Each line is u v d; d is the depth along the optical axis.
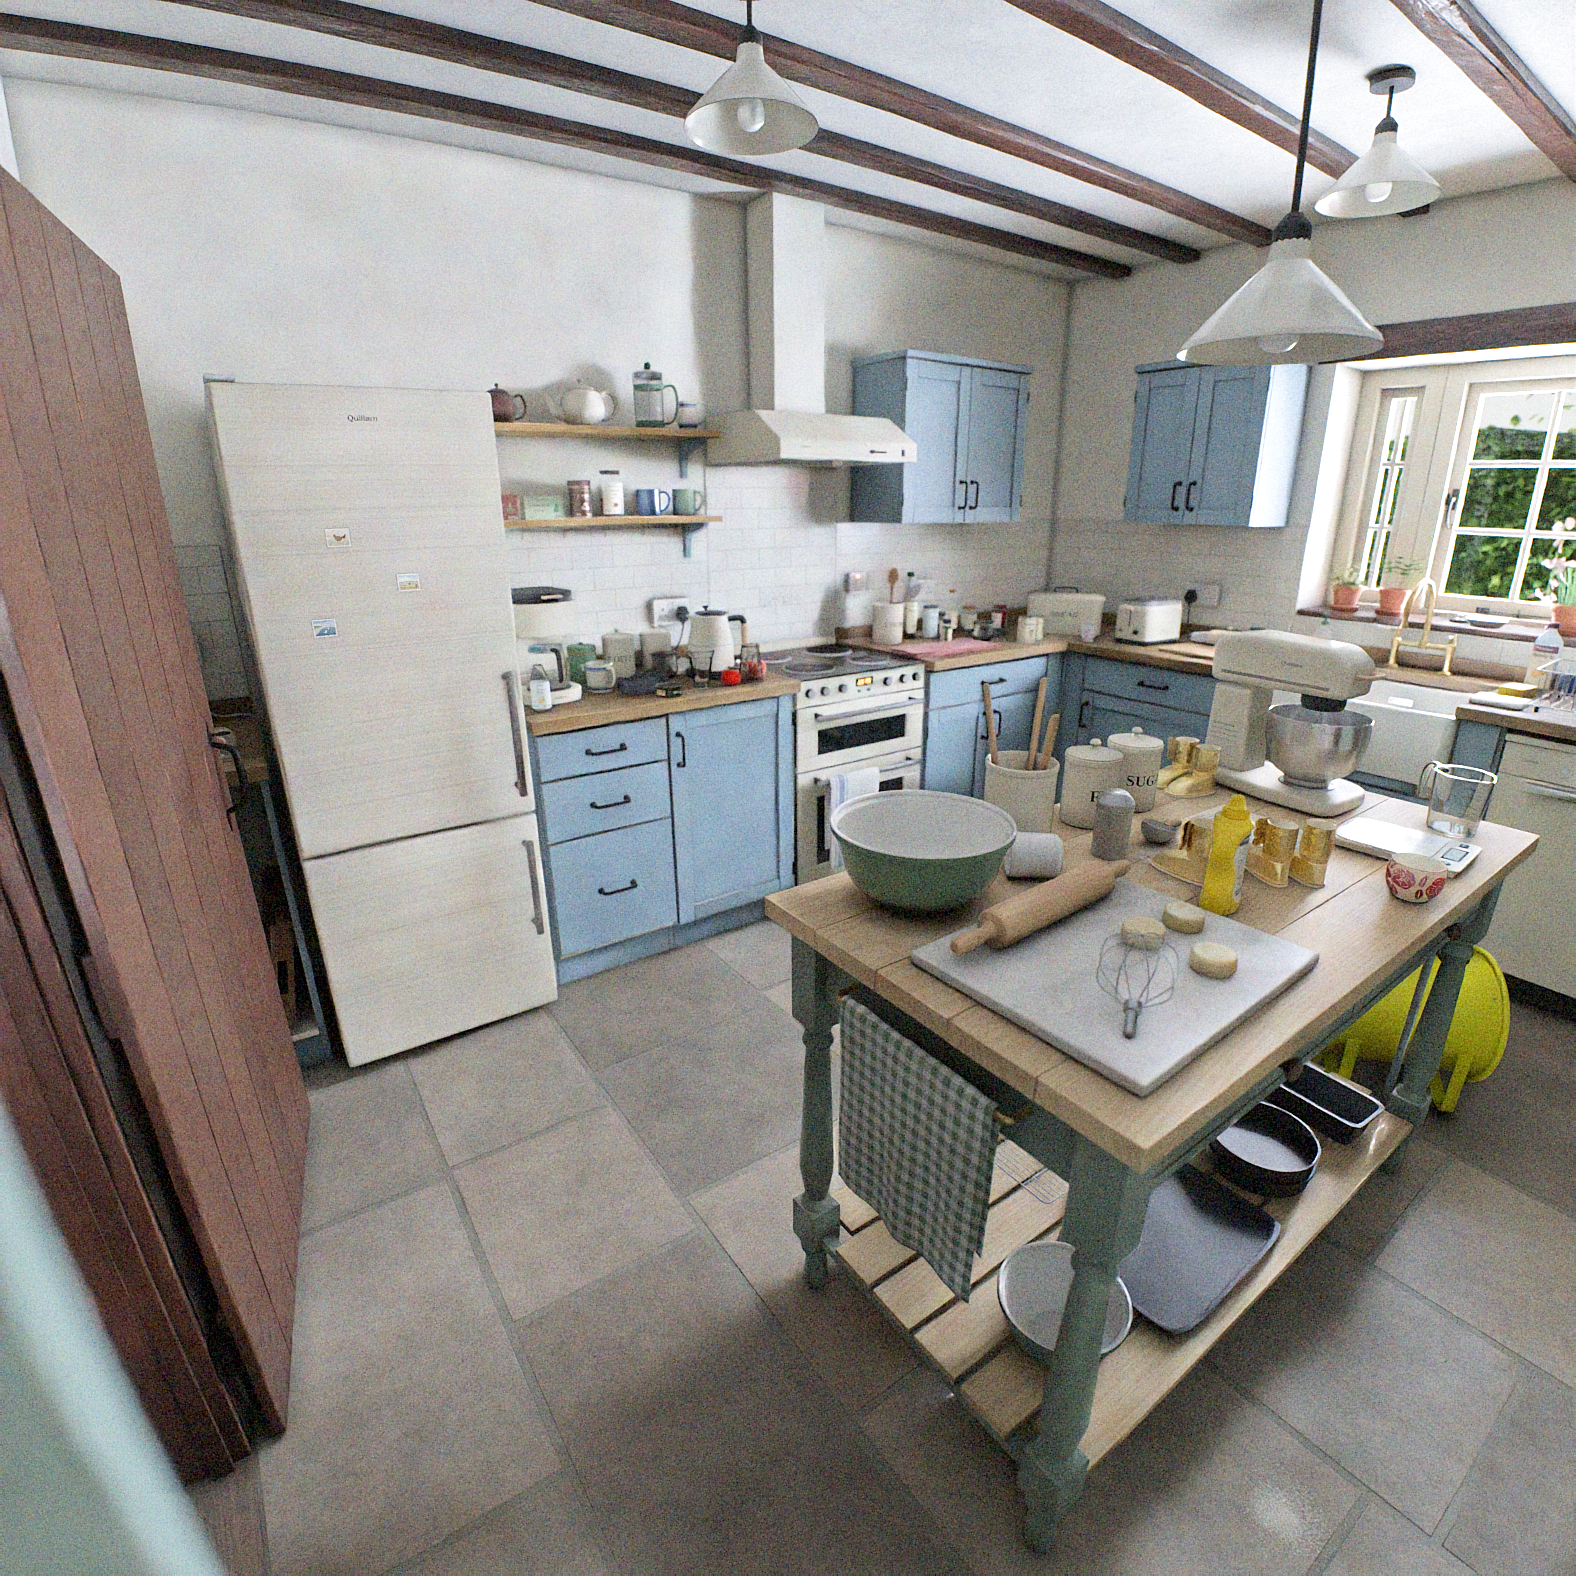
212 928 1.497
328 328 2.261
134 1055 1.058
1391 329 2.831
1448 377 2.916
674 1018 2.515
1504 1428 1.304
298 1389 1.414
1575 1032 2.342
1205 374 3.119
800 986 1.390
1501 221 2.506
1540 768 2.300
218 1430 1.249
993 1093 1.074
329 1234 1.741
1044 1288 1.396
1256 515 3.116
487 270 2.450
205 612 2.276
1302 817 1.683
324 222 2.183
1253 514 3.104
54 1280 0.120
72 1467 0.114
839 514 3.445
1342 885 1.378
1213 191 2.661
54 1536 0.115
